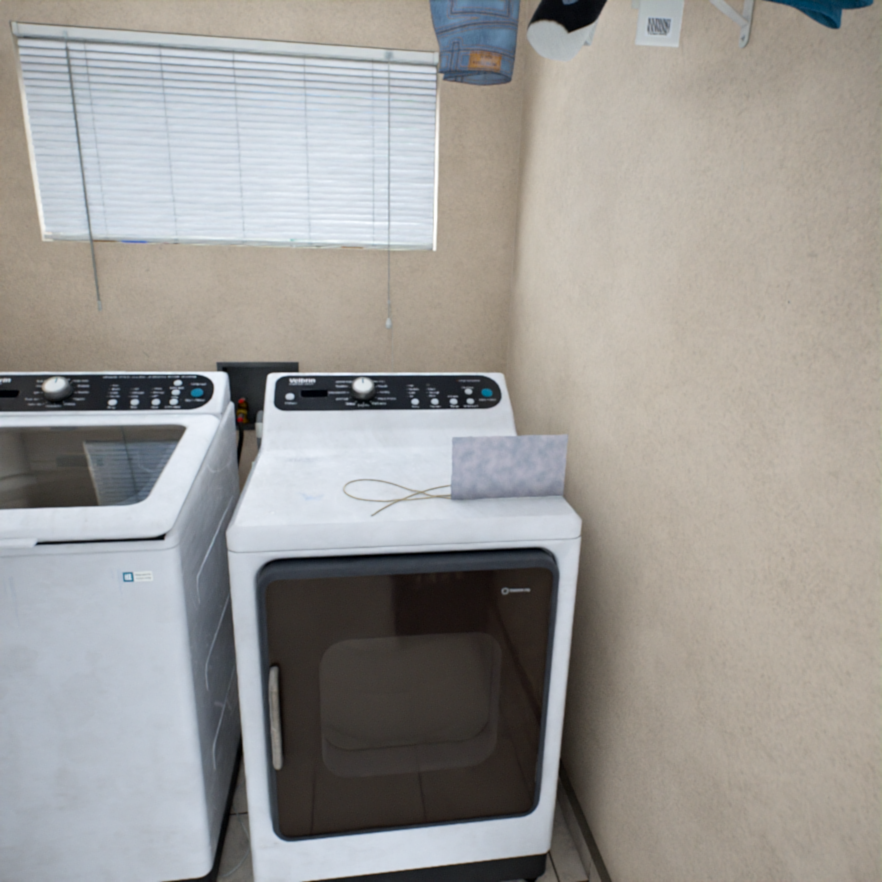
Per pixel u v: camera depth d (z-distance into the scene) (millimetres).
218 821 1523
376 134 2079
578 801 1691
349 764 1358
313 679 1243
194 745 1335
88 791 1320
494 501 1327
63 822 1333
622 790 1413
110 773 1315
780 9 862
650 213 1237
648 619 1275
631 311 1327
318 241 2209
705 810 1081
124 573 1193
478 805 1397
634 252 1308
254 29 1936
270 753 1272
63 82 1910
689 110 1092
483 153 2133
